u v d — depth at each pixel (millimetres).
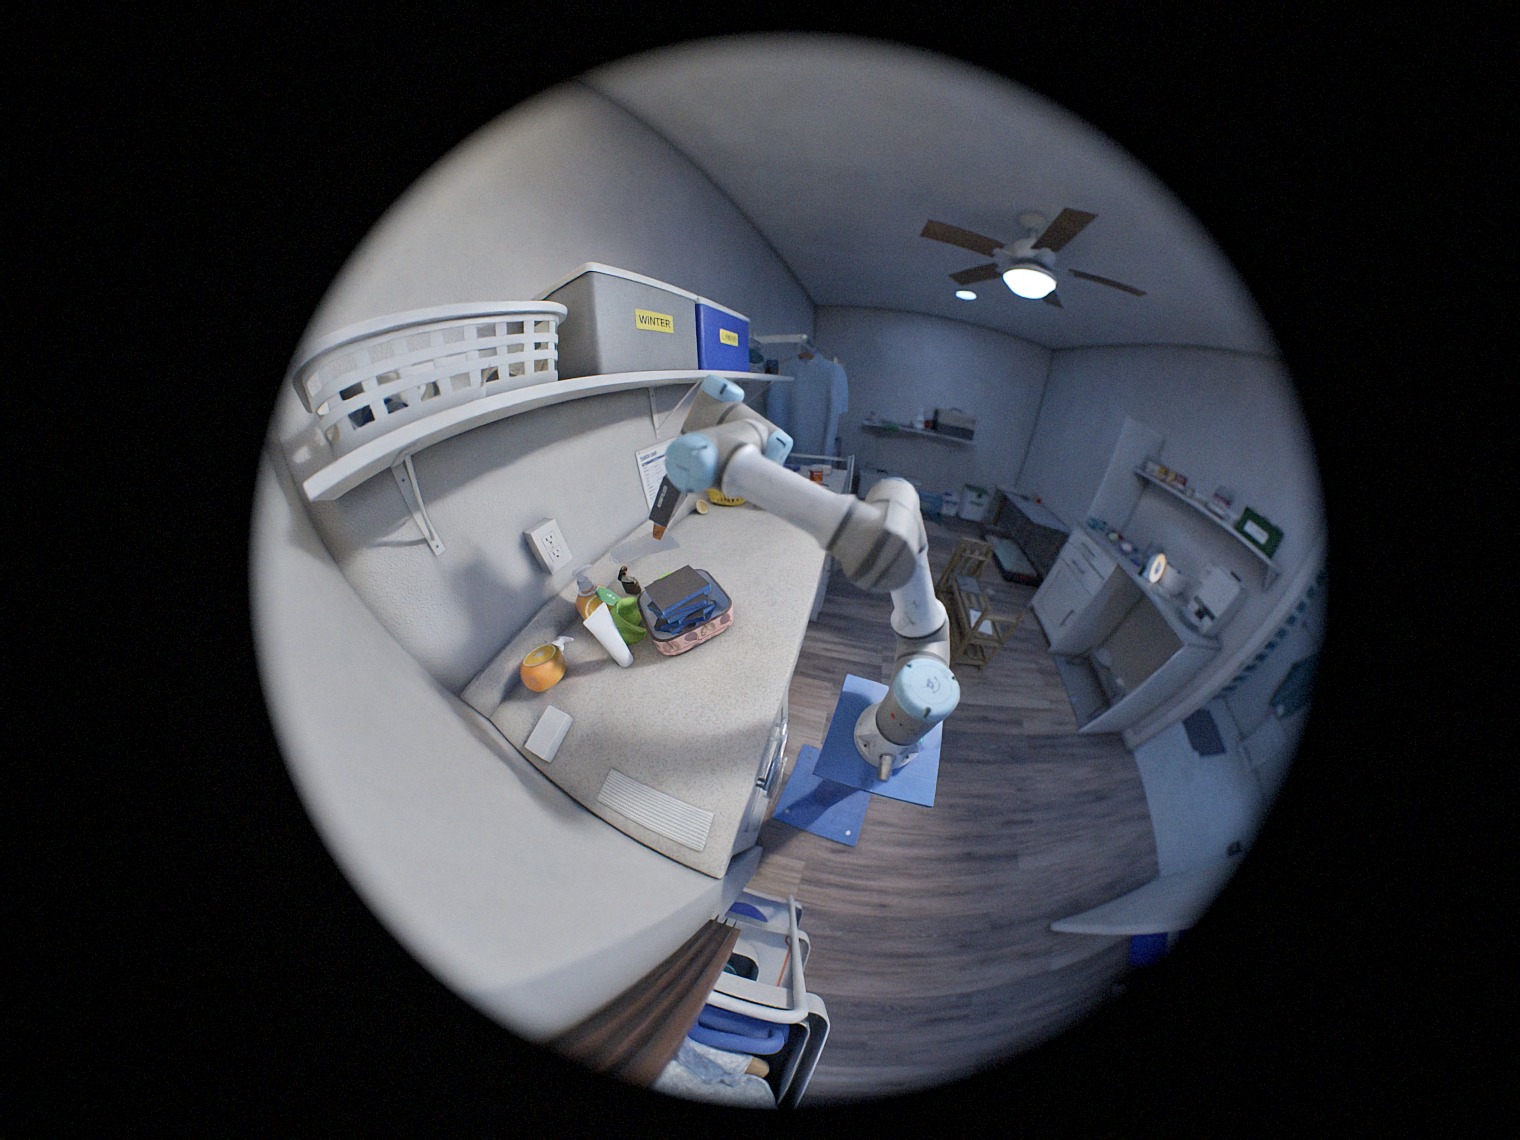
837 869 726
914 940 439
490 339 149
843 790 623
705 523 1024
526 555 465
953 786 958
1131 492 1065
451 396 138
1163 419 720
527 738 348
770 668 536
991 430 2647
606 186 213
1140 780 616
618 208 287
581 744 368
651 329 388
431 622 256
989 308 1474
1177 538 736
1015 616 1837
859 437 3220
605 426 606
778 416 1615
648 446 796
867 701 497
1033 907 395
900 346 2410
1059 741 1007
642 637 578
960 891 567
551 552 494
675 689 486
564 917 50
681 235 520
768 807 944
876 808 926
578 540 611
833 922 546
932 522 3102
